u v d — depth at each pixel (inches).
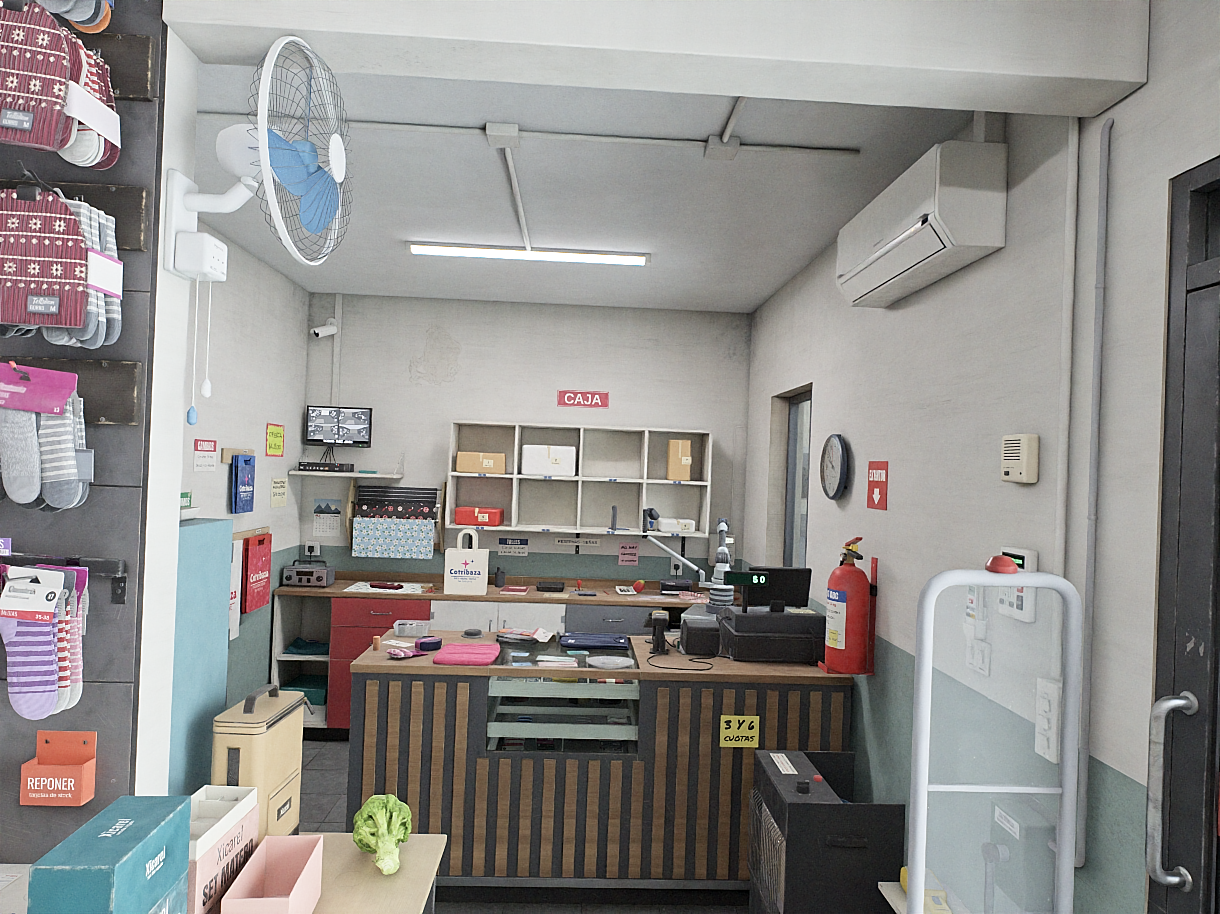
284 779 69.73
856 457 120.33
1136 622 59.48
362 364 194.29
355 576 193.21
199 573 67.82
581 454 186.14
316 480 193.60
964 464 86.77
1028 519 74.14
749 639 122.82
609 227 132.14
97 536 57.20
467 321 195.55
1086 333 66.69
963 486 86.80
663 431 189.62
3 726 56.81
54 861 44.05
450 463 184.69
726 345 198.55
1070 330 68.06
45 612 51.40
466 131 94.40
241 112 92.97
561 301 193.38
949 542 89.53
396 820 70.69
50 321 51.44
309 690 178.35
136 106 57.51
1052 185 72.38
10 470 51.23
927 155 82.57
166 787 61.79
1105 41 60.24
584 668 114.84
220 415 147.96
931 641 59.65
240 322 155.07
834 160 100.42
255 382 163.36
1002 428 79.29
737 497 198.45
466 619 177.62
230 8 57.19
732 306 191.56
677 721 114.87
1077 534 66.85
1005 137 80.87
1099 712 63.22
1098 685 63.47
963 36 59.72
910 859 59.77
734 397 198.57
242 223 137.95
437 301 195.24
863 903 89.28
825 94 64.30
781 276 160.57
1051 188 72.52
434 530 191.81
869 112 86.83
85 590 54.78
